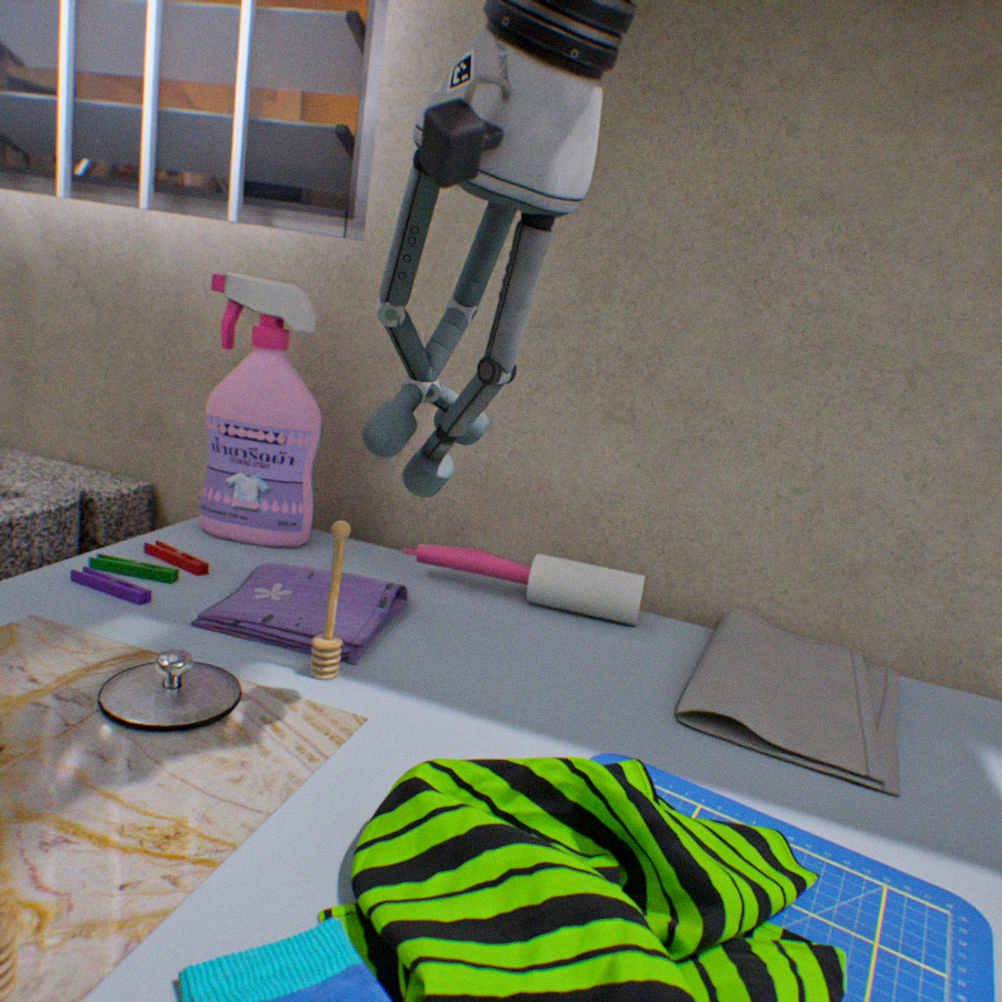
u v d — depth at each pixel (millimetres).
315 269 840
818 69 671
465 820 367
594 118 350
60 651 539
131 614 608
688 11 692
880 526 723
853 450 718
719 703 564
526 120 335
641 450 774
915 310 683
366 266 823
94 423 962
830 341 707
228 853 381
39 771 418
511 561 756
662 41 703
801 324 711
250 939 336
